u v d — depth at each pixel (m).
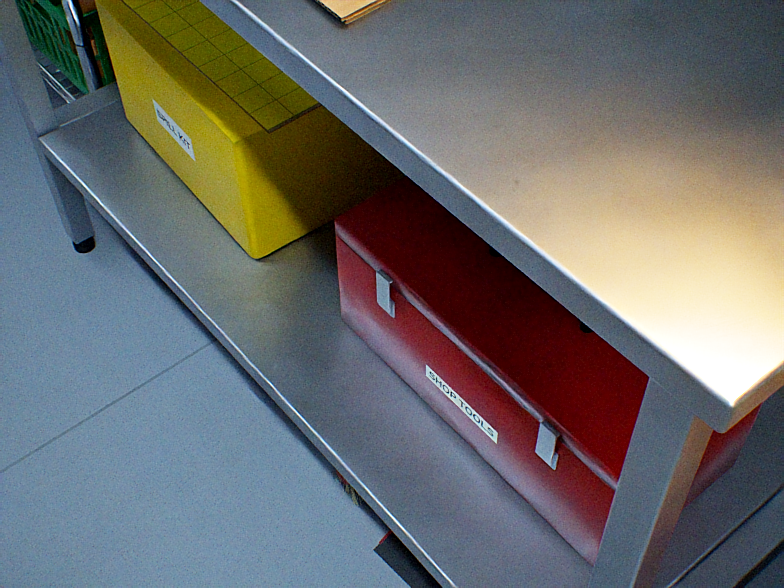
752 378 0.583
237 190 1.377
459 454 1.276
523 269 0.664
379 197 1.282
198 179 1.492
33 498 1.546
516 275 1.204
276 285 1.442
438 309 1.173
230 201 1.422
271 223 1.434
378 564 1.478
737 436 1.187
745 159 0.689
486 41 0.767
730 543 1.207
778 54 0.754
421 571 1.467
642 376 1.117
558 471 1.132
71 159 1.594
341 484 1.555
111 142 1.618
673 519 0.795
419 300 1.187
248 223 1.413
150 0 1.462
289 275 1.453
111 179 1.568
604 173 0.682
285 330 1.394
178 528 1.514
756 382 0.582
